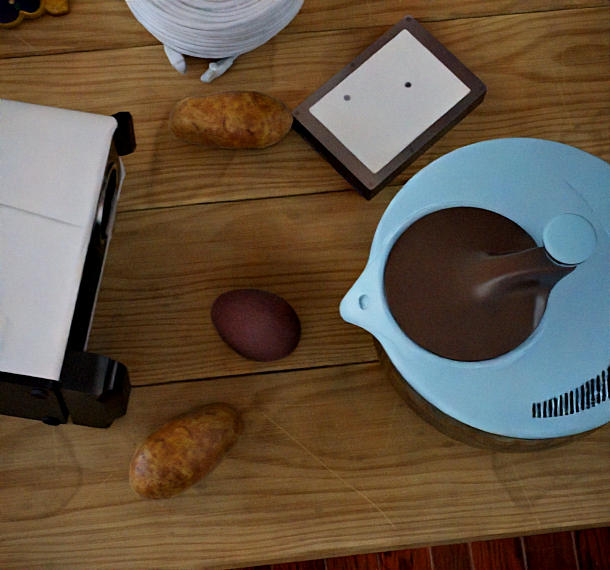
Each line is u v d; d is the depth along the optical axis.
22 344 1.265
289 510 1.345
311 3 1.503
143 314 1.396
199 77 1.473
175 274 1.409
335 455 1.362
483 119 1.471
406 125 1.437
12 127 1.327
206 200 1.435
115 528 1.334
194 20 1.429
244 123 1.404
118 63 1.474
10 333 1.268
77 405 1.298
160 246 1.417
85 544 1.329
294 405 1.375
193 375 1.380
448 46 1.494
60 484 1.344
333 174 1.447
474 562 2.090
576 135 1.469
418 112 1.441
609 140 1.469
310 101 1.441
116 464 1.352
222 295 1.363
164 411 1.368
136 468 1.308
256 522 1.340
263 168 1.446
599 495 1.360
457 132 1.465
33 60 1.472
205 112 1.407
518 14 1.509
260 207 1.433
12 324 1.271
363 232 1.430
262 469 1.355
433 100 1.446
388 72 1.453
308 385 1.381
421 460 1.364
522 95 1.480
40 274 1.285
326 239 1.426
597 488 1.362
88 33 1.483
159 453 1.300
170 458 1.300
